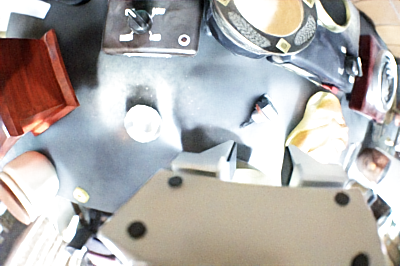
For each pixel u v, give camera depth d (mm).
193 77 189
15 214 124
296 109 212
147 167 235
